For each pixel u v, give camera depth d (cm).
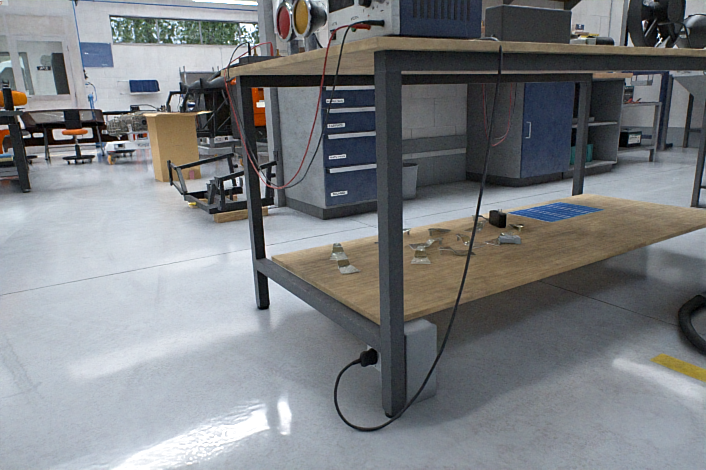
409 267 164.9
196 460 111.1
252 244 186.1
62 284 227.5
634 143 540.8
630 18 174.3
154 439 118.7
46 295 214.6
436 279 153.1
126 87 1268.0
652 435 113.8
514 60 119.8
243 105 171.8
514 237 186.1
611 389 131.9
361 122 326.5
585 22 518.1
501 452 110.1
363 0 103.0
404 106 420.8
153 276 233.8
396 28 99.9
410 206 365.4
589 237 191.5
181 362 154.1
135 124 732.3
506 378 138.8
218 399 133.9
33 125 827.2
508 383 136.4
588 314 176.9
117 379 145.7
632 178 447.9
